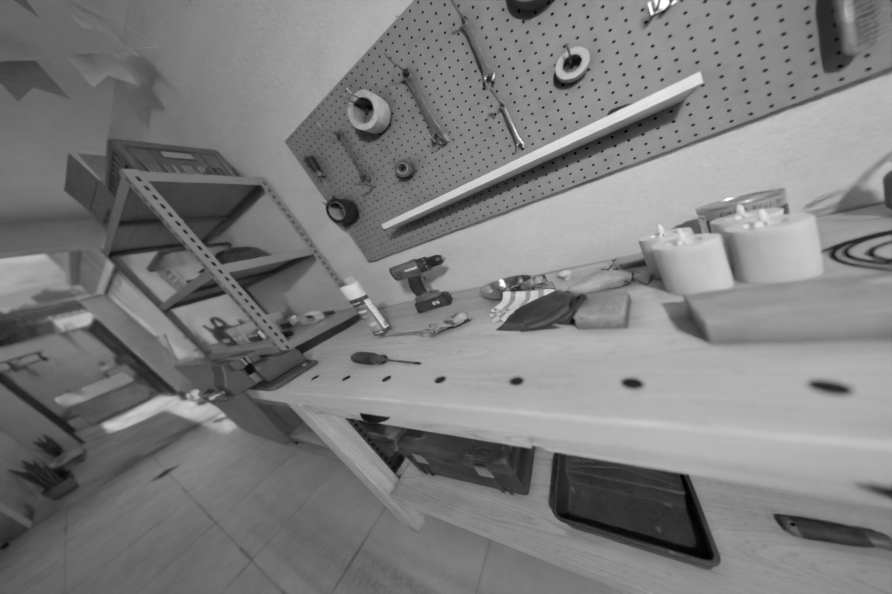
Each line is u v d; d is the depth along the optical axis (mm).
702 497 559
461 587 700
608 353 310
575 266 761
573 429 244
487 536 672
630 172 600
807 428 166
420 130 728
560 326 420
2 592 1251
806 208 515
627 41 488
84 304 3567
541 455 782
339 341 843
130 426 3313
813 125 462
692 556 446
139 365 3889
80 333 5950
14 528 1685
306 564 896
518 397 288
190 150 954
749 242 332
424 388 375
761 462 182
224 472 1605
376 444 1107
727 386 214
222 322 1805
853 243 359
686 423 196
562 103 572
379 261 1087
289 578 871
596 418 228
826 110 449
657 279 472
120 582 1081
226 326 1805
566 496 640
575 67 535
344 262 1184
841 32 377
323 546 938
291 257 1077
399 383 416
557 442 346
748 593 422
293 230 1221
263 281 1592
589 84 539
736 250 351
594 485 648
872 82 417
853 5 362
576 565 523
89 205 1187
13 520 1691
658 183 590
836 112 445
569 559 535
